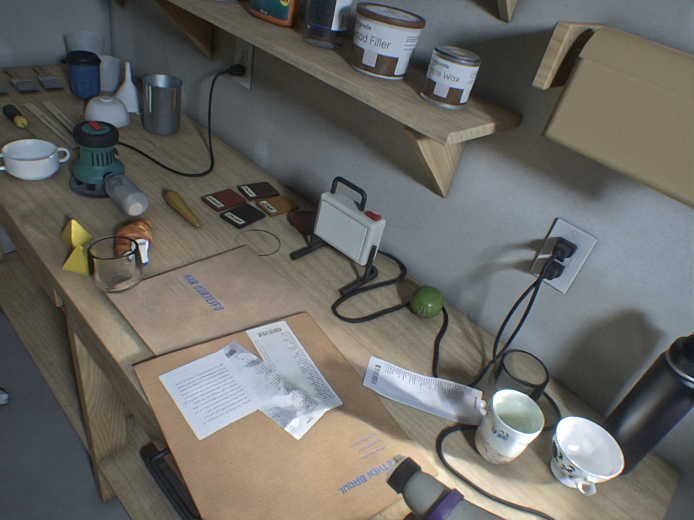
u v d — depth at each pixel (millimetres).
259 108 1274
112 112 1336
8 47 1526
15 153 1110
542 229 847
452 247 990
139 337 799
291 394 760
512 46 786
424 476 488
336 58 853
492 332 985
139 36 1584
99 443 1271
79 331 940
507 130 836
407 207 1038
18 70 1539
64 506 1405
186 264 965
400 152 1006
